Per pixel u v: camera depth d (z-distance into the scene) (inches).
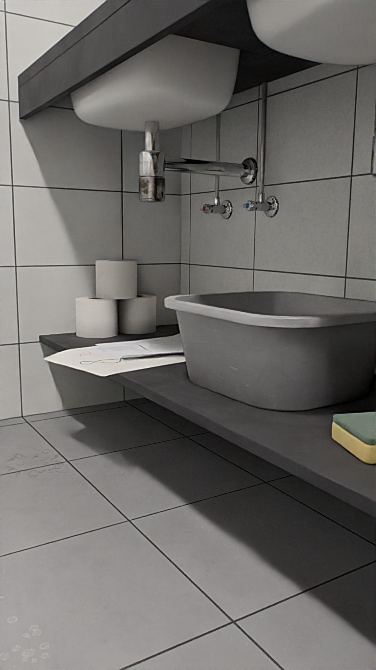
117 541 35.30
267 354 32.67
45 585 30.78
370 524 37.71
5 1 52.51
